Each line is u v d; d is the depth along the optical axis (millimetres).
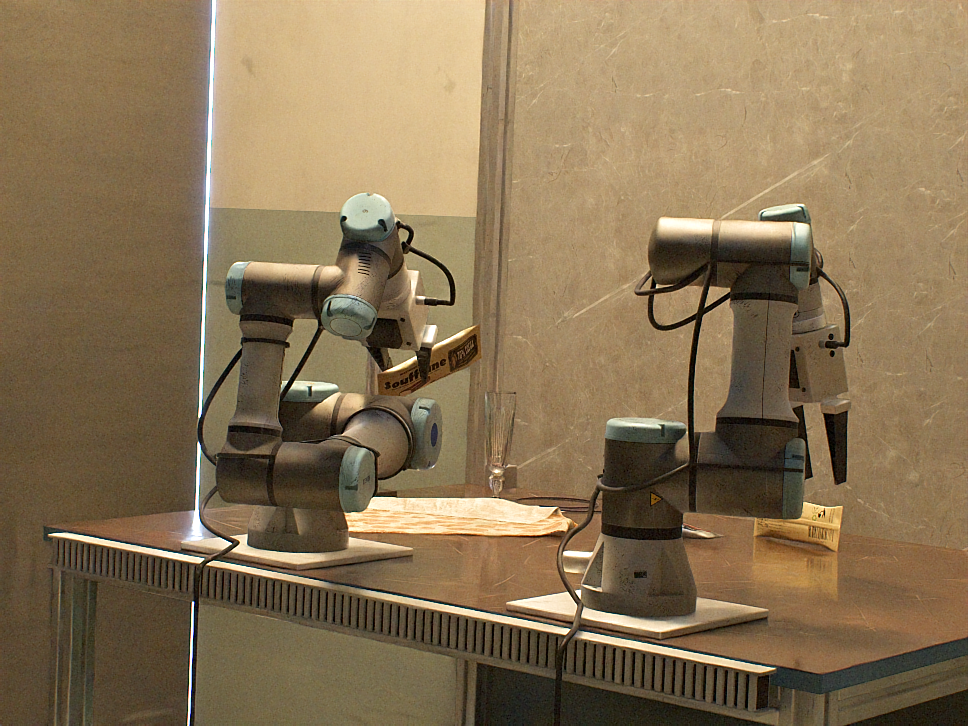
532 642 2235
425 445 2577
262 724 3886
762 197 3140
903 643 2220
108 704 3850
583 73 3350
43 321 3674
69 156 3693
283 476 2368
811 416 3092
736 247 2286
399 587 2434
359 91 3703
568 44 3368
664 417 3261
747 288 2284
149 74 3821
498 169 3421
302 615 2460
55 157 3669
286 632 3842
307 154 3787
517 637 2249
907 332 2989
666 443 2275
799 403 2668
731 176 3174
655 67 3260
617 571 2274
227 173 3919
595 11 3333
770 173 3130
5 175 3589
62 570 2804
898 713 3052
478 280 3446
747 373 2278
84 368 3752
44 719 3738
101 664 3831
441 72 3582
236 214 3905
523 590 2449
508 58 3429
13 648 3673
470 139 3544
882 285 3013
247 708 3910
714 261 2283
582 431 3364
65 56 3671
